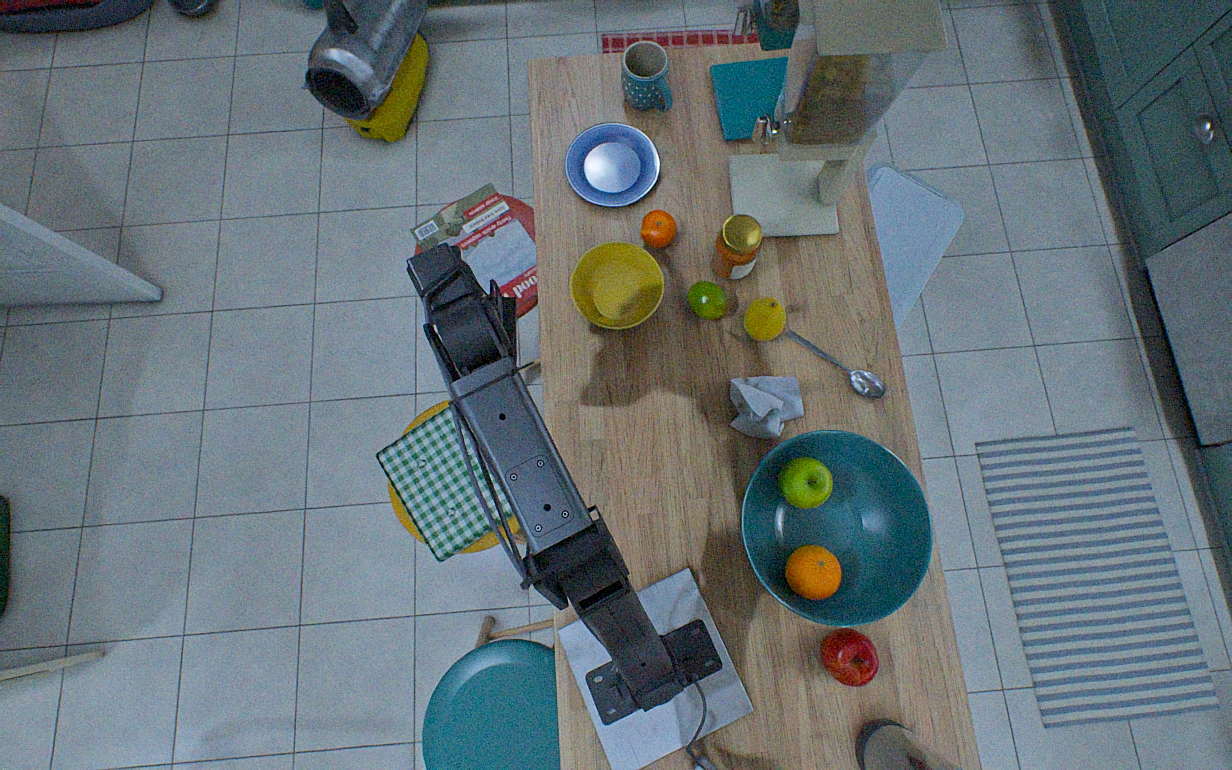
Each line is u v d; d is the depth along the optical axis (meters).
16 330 1.996
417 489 1.204
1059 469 1.885
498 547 1.833
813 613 0.855
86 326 1.999
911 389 1.951
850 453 0.933
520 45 2.266
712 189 1.104
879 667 0.912
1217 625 1.782
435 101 2.207
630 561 0.948
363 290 2.031
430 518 1.192
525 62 2.248
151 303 2.019
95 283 1.868
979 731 1.714
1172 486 1.878
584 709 0.898
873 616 0.843
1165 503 1.866
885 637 0.922
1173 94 1.824
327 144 2.164
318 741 1.706
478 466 1.213
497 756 1.117
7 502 1.863
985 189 2.124
